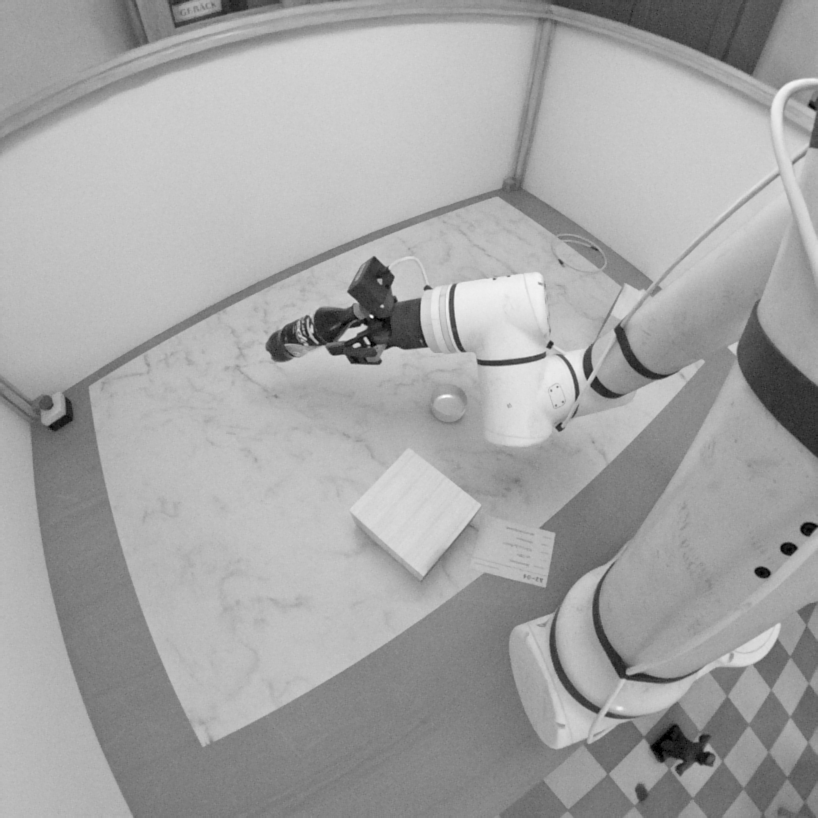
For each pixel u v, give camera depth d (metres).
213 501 0.713
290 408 0.826
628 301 0.864
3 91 0.543
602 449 0.773
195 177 0.719
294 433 0.794
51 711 0.400
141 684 0.519
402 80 0.808
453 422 0.809
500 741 0.495
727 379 0.155
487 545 0.674
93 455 0.757
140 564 0.637
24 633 0.453
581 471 0.748
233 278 0.981
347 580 0.643
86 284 0.719
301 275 1.051
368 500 0.616
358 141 0.887
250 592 0.625
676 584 0.177
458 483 0.739
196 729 0.489
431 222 1.186
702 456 0.164
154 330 0.931
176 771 0.443
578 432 0.795
